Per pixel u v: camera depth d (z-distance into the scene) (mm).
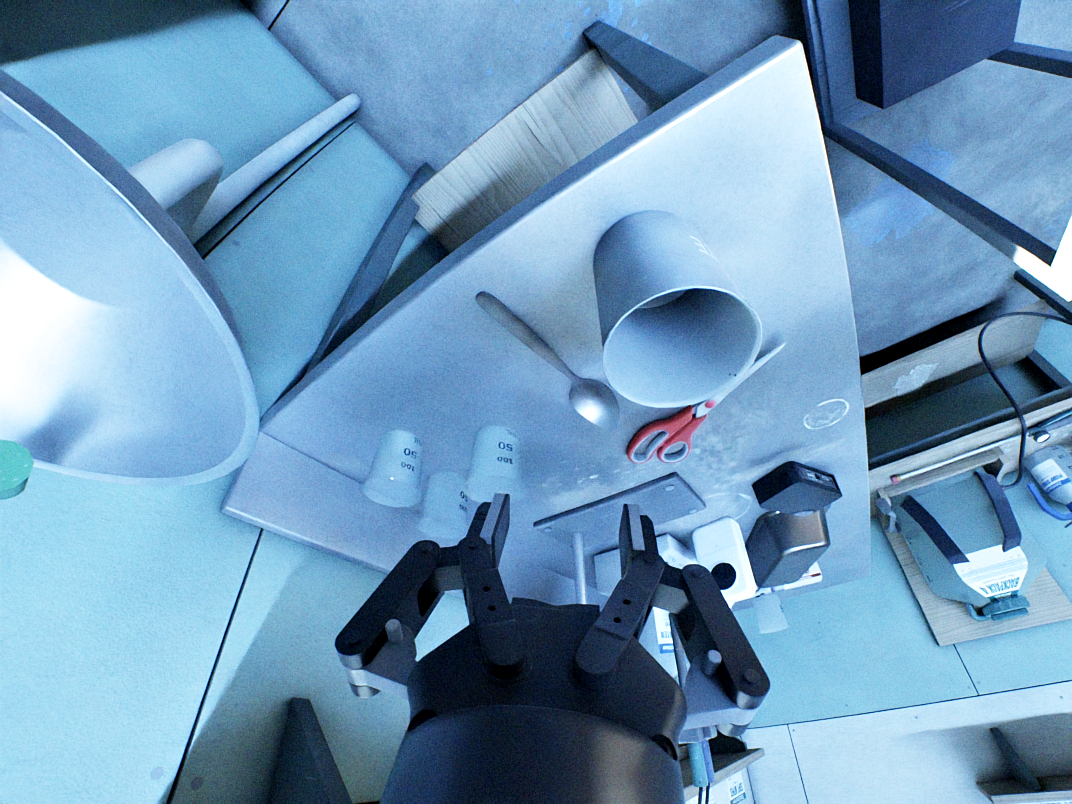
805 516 639
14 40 346
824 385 416
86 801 226
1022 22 728
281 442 456
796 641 1441
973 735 1018
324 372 376
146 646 291
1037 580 1087
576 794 67
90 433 257
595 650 116
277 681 362
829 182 252
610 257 257
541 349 364
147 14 496
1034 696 982
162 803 256
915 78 642
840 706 1252
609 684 113
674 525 669
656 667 120
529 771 70
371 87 830
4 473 190
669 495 561
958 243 1165
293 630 397
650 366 289
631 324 312
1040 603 1058
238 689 332
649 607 165
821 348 374
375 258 667
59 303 233
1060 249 401
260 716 336
